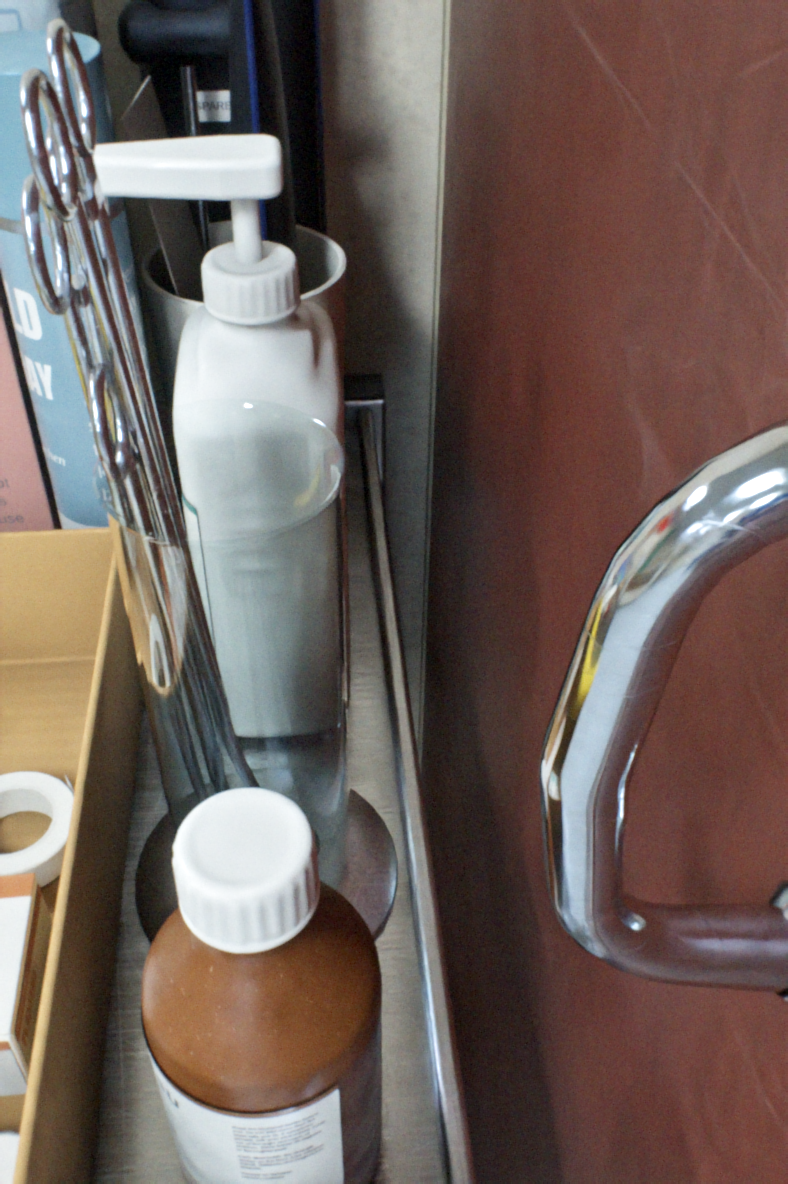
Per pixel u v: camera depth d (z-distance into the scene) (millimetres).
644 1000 265
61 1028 284
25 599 435
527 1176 448
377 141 541
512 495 404
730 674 199
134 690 423
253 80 387
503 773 456
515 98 362
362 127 536
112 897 359
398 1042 340
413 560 718
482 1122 582
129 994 351
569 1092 358
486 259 433
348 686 430
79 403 406
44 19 379
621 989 286
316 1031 239
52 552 421
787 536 110
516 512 398
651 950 161
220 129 476
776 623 178
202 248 482
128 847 392
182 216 456
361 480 560
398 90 527
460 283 506
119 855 375
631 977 276
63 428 414
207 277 342
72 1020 296
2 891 332
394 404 640
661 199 223
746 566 189
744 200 182
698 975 164
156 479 263
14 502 459
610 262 262
